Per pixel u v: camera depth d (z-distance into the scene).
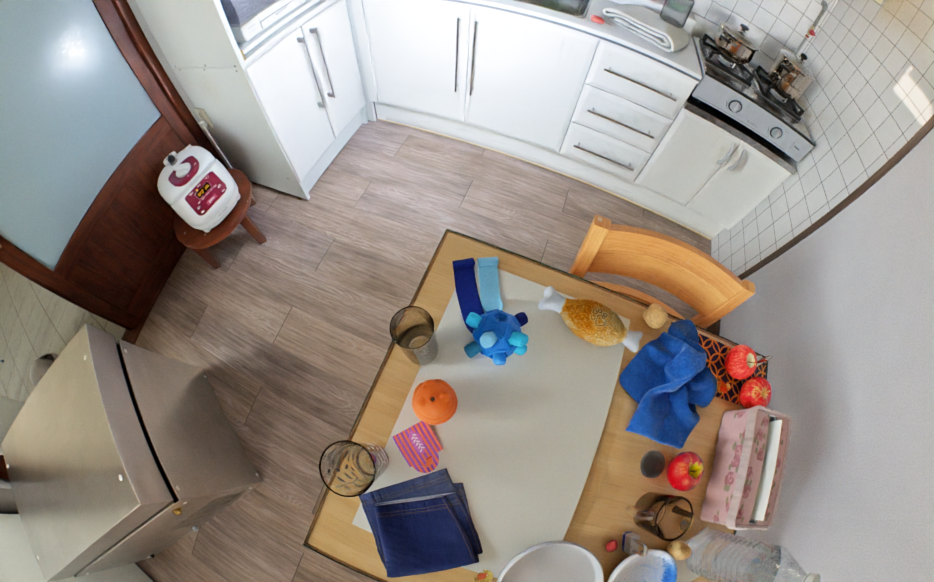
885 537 0.202
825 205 0.780
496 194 1.668
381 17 1.180
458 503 0.521
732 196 1.279
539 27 1.028
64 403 0.546
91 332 0.659
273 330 1.367
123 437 0.582
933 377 0.243
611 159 1.422
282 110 1.131
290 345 1.347
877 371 0.442
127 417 0.643
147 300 1.353
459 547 0.485
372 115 1.812
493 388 0.607
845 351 0.585
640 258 0.686
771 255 1.072
